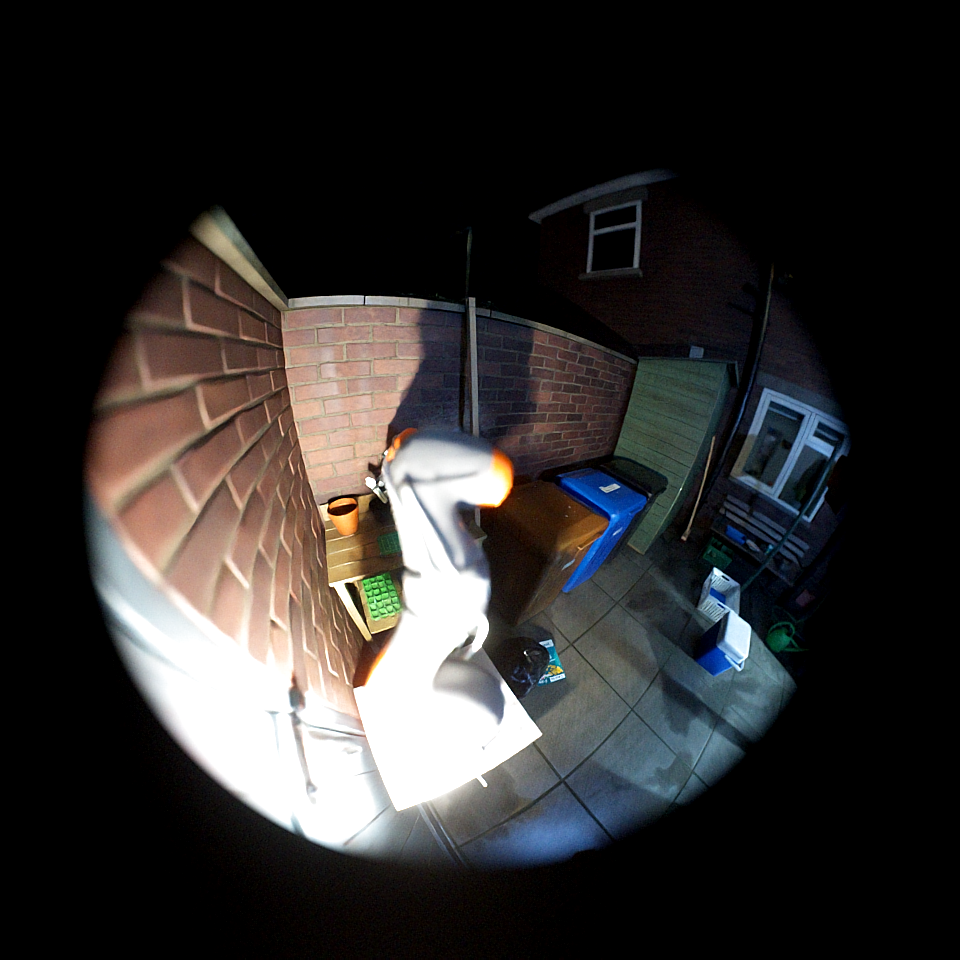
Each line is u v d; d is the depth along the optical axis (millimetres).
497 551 1348
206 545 183
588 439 1923
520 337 1127
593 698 987
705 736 574
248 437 360
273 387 544
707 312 1524
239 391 319
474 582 311
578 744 764
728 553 1923
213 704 106
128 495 80
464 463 342
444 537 311
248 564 276
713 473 1963
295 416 803
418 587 305
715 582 1559
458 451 342
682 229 1215
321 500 1036
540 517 1073
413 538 298
